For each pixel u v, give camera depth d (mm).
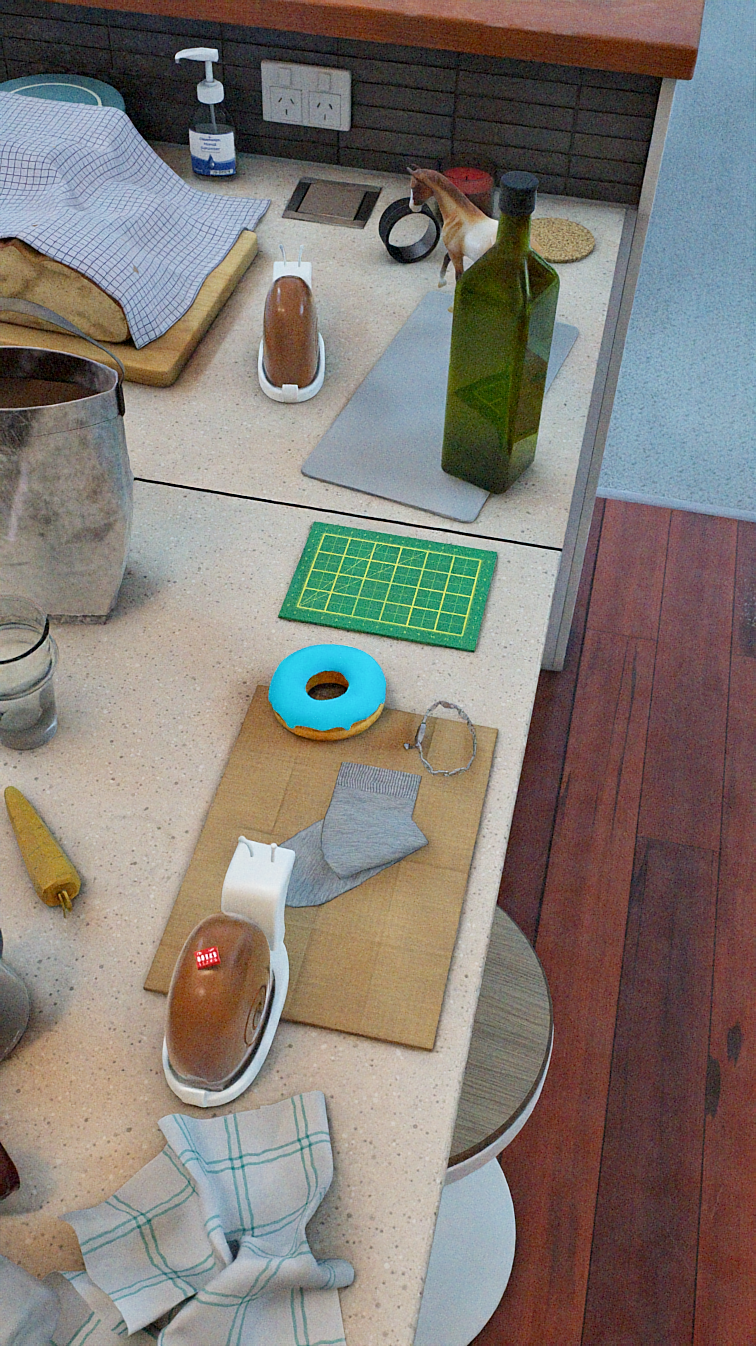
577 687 2355
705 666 2398
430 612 1197
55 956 957
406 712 1116
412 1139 875
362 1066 908
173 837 1030
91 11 1665
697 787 2213
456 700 1133
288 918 979
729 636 2451
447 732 1103
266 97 1689
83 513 1096
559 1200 1747
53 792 1055
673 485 2737
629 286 1793
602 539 2619
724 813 2178
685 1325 1648
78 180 1538
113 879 1002
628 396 2939
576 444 1373
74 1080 895
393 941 968
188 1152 828
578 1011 1931
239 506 1292
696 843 2136
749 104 3926
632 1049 1893
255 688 1135
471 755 1087
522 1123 1232
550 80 1608
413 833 1011
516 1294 1666
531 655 1171
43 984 942
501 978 1292
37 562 1126
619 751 2260
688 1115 1830
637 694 2348
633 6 1586
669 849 2127
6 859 1011
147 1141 868
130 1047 912
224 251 1555
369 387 1422
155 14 1621
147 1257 817
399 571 1232
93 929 973
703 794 2203
